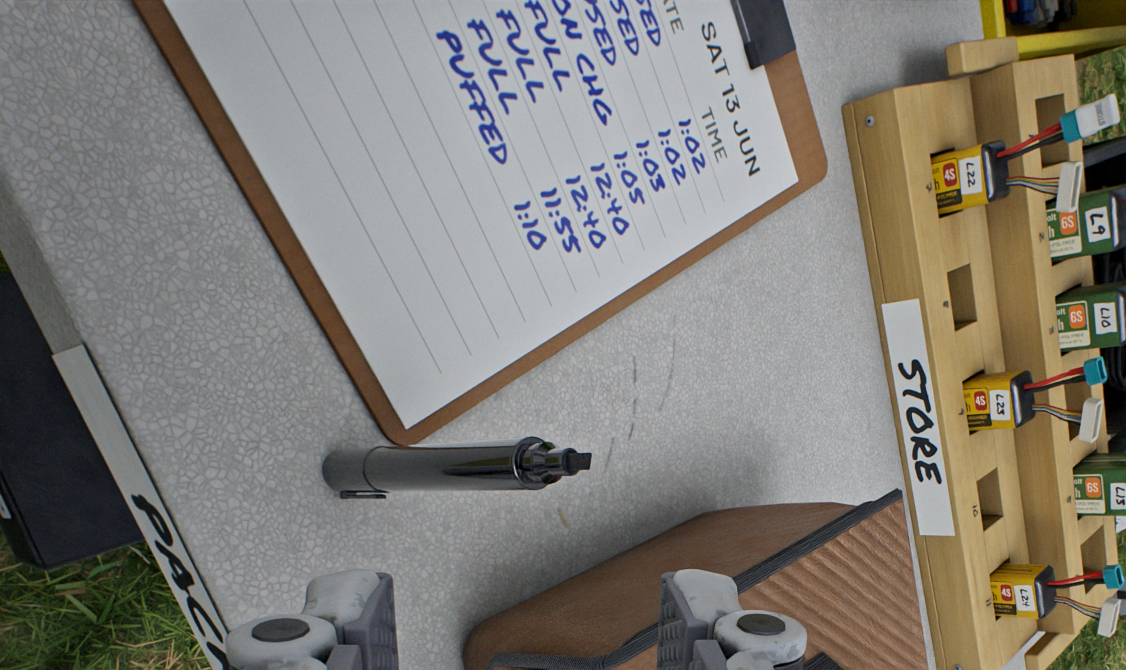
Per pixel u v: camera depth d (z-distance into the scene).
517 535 0.422
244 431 0.336
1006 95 0.576
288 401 0.346
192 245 0.319
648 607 0.371
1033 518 0.687
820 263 0.555
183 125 0.313
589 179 0.426
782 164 0.517
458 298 0.385
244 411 0.335
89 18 0.293
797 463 0.557
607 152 0.432
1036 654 0.695
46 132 0.287
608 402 0.452
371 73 0.352
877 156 0.554
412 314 0.372
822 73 0.541
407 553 0.385
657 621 0.347
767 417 0.534
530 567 0.429
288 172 0.334
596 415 0.448
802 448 0.559
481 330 0.394
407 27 0.360
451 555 0.399
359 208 0.353
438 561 0.395
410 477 0.316
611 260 0.439
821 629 0.401
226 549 0.335
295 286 0.344
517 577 0.424
